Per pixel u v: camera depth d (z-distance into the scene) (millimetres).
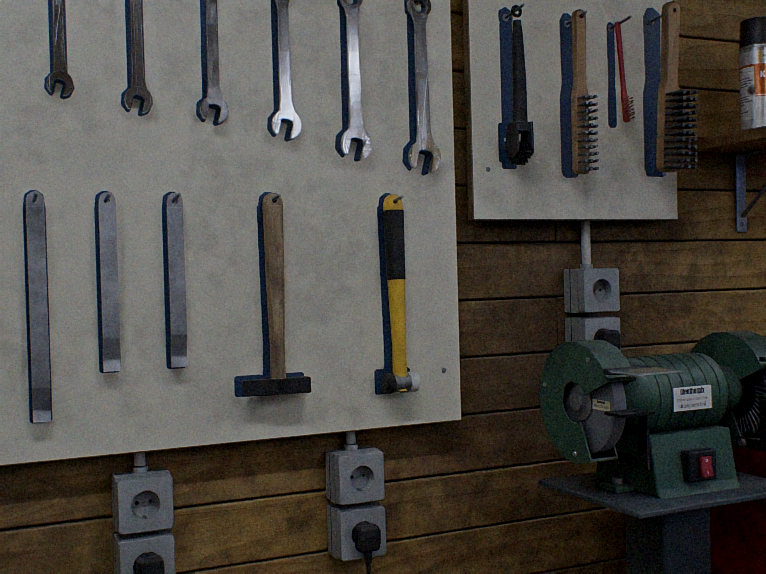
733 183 1760
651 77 1622
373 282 1407
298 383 1316
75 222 1232
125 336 1258
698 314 1727
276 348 1306
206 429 1303
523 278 1570
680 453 1323
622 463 1364
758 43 1607
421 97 1418
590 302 1555
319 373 1372
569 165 1552
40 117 1214
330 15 1378
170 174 1282
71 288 1230
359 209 1397
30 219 1188
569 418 1355
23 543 1249
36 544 1256
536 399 1581
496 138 1494
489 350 1544
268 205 1310
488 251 1542
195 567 1344
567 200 1550
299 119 1337
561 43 1545
